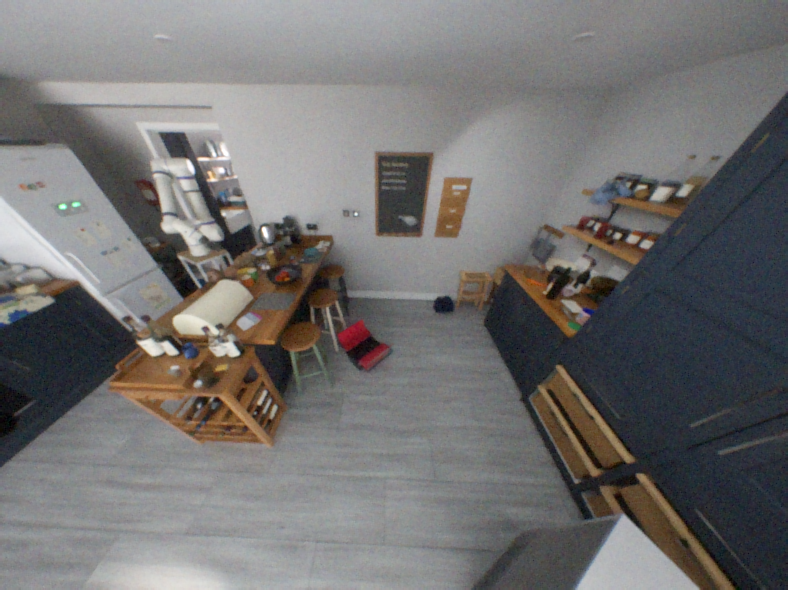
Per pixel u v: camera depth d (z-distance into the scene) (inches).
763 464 26.60
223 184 162.08
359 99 70.92
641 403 39.08
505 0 28.02
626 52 42.44
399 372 83.45
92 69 57.67
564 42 38.84
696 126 48.51
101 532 48.30
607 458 45.54
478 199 89.07
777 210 26.19
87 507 51.56
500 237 99.06
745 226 28.50
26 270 66.47
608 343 45.46
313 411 70.82
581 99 69.06
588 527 31.52
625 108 63.35
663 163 54.16
